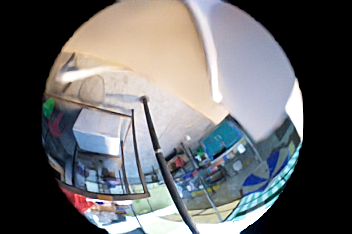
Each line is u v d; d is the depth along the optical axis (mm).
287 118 711
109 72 542
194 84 76
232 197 1607
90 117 614
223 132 1879
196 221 986
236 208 812
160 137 1538
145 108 763
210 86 84
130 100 843
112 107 799
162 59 50
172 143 1878
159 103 1020
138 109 965
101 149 718
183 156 2151
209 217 1001
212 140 2070
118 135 729
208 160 2896
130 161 1888
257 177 1074
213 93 87
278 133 1049
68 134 610
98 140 616
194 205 2615
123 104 838
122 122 997
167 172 395
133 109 929
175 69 60
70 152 810
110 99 727
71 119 551
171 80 66
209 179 2489
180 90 76
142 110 997
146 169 2818
